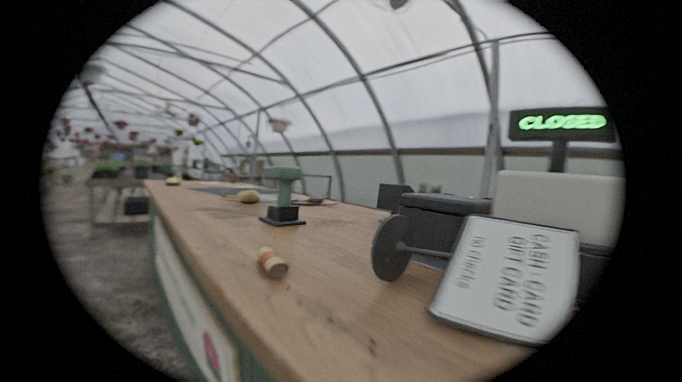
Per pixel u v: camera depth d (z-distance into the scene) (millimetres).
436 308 236
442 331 216
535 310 205
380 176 3655
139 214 2793
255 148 4313
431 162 2944
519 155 2189
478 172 2588
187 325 597
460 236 309
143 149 6140
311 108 3711
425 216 454
